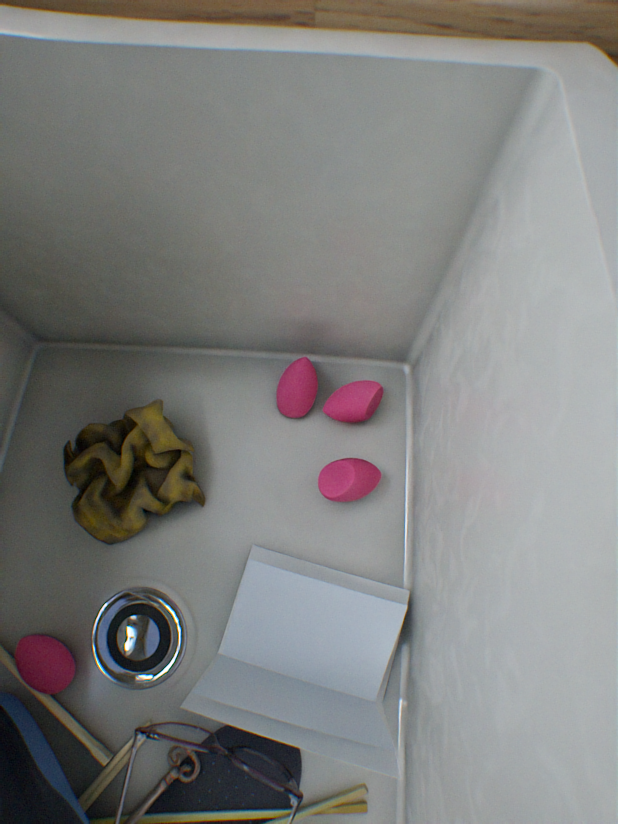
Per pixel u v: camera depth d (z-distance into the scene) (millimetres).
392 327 402
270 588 361
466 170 236
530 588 180
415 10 180
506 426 221
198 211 282
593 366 149
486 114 204
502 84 190
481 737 208
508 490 212
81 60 193
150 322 422
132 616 375
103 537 389
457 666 253
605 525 136
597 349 147
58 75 200
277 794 328
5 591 383
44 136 231
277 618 361
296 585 359
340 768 339
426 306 366
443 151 226
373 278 338
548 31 184
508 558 205
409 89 196
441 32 187
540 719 160
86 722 348
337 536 404
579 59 183
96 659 364
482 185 244
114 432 407
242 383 455
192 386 454
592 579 139
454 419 308
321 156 237
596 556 139
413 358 446
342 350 450
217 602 384
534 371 194
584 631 140
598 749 128
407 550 399
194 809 324
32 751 308
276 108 211
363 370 461
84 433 404
